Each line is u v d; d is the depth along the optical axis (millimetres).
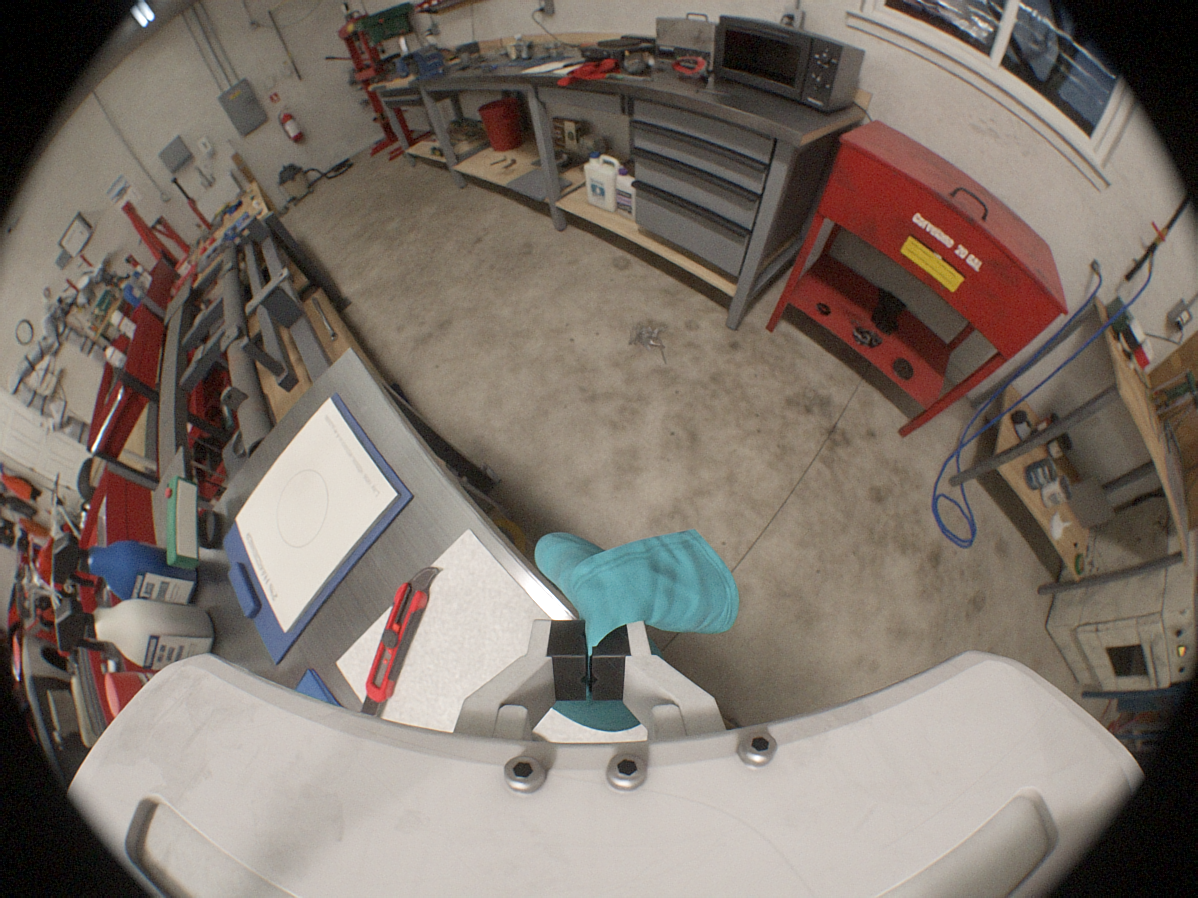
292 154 2397
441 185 2196
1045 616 780
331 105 2295
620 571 104
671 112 822
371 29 1272
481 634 304
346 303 1741
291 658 295
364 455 372
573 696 82
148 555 248
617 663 79
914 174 556
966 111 466
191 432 966
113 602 271
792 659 965
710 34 700
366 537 344
